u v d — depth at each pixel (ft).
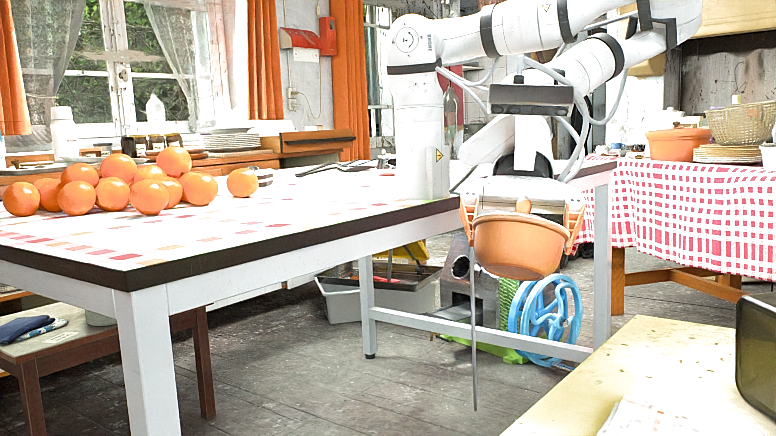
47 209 3.920
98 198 3.773
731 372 2.065
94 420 7.015
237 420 6.835
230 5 12.179
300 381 7.822
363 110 14.074
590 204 9.490
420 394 7.265
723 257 6.894
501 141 2.405
